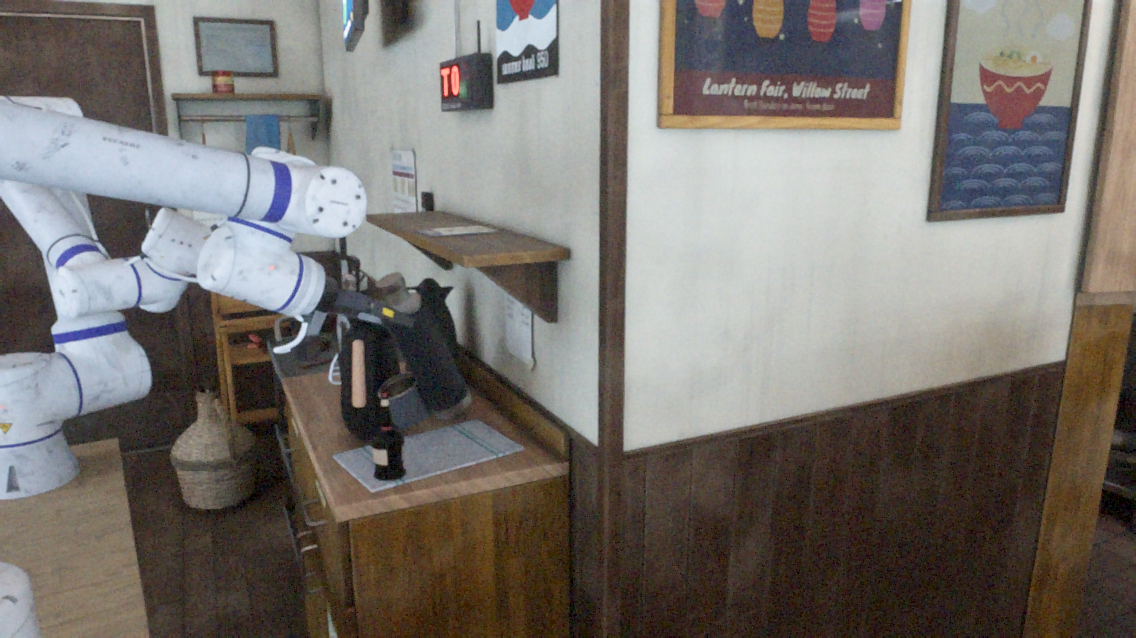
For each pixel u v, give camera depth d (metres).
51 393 1.697
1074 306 1.931
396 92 2.480
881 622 1.856
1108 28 1.771
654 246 1.345
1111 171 1.814
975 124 1.627
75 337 1.770
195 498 3.069
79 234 1.515
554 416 1.585
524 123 1.579
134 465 3.550
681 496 1.491
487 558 1.503
